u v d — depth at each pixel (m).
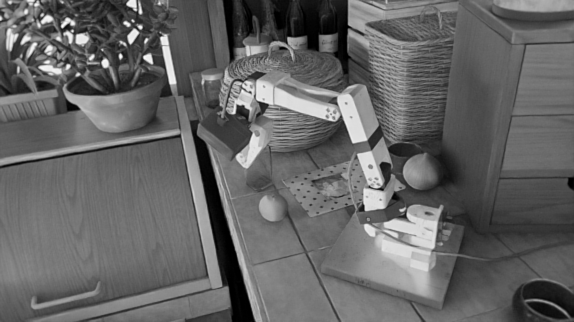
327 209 0.838
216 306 1.150
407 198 0.857
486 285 0.658
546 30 0.587
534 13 0.618
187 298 1.111
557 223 0.736
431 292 0.630
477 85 0.739
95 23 1.007
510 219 0.738
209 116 0.651
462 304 0.630
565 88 0.623
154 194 1.069
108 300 1.061
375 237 0.738
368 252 0.708
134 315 1.090
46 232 1.008
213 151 1.071
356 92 0.620
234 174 0.972
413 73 0.939
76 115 1.313
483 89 0.710
